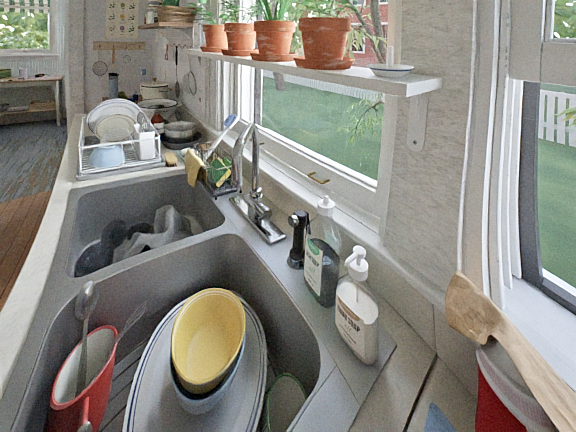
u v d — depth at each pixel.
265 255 0.616
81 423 0.430
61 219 0.706
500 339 0.295
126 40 2.487
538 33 0.371
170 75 2.010
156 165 1.049
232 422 0.454
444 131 0.427
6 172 2.508
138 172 1.007
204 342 0.519
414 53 0.478
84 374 0.498
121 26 2.456
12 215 1.931
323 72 0.505
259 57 0.691
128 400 0.473
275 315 0.547
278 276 0.554
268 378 0.530
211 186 0.936
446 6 0.428
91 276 0.539
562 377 0.350
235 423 0.451
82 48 2.251
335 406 0.374
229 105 1.228
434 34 0.446
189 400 0.431
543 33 0.373
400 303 0.480
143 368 0.505
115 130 1.207
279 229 0.699
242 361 0.520
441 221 0.423
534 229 0.450
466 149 0.399
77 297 0.501
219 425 0.455
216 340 0.522
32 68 3.985
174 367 0.451
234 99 1.226
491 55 0.386
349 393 0.385
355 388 0.389
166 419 0.462
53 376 0.491
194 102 1.547
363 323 0.407
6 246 1.671
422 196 0.452
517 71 0.391
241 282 0.683
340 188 0.701
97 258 0.711
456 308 0.343
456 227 0.404
